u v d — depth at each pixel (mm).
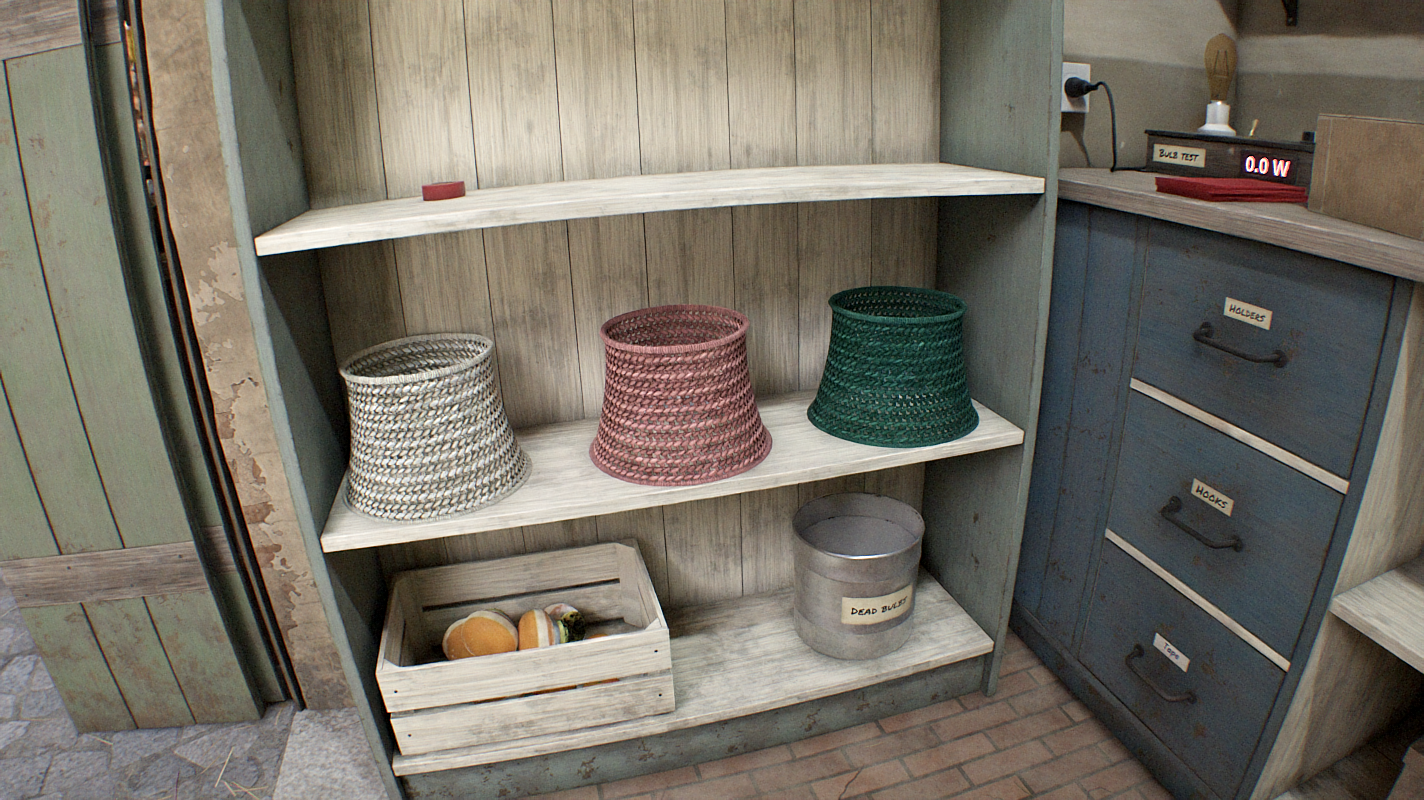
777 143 1147
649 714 1090
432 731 1006
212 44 671
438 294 1089
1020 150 1015
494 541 1237
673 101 1087
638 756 1132
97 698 1123
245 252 748
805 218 1198
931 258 1278
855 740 1201
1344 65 1101
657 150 1105
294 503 849
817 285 1240
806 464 1031
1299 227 709
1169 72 1295
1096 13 1218
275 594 1183
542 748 1061
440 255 1072
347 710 1275
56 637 1070
